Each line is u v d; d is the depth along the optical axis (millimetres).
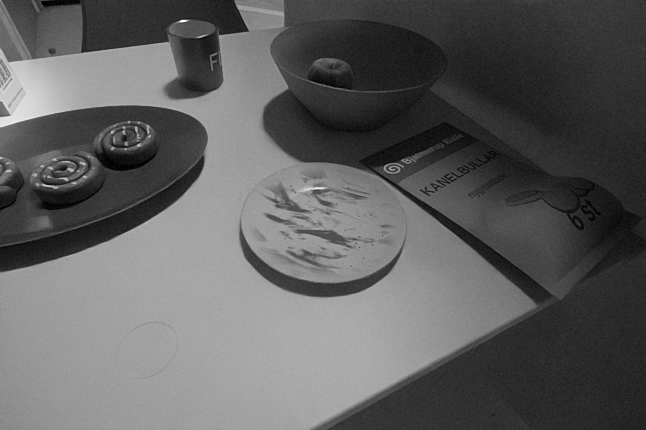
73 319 334
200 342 325
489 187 468
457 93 728
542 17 542
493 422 532
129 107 540
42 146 494
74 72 664
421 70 582
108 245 395
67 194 415
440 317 353
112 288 358
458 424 535
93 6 837
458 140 555
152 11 905
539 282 362
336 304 357
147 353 316
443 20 705
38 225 396
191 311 345
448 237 425
